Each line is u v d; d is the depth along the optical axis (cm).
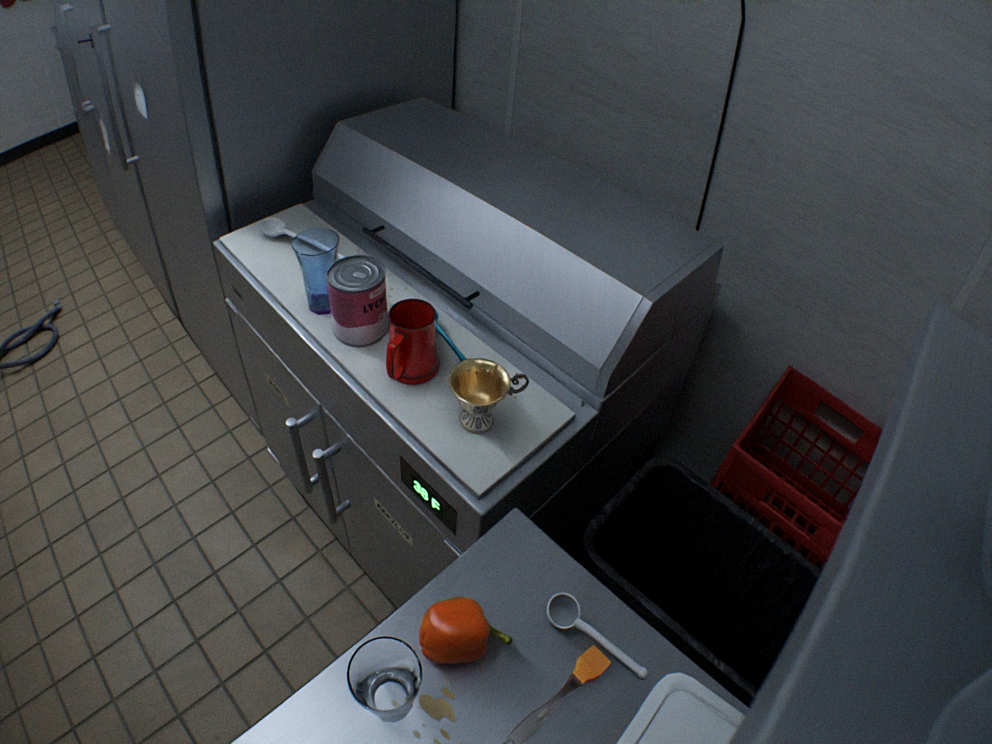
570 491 109.5
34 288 246.1
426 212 114.5
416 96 154.3
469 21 148.2
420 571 114.0
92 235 281.7
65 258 265.3
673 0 106.0
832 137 96.0
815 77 93.0
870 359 109.2
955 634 15.0
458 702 61.5
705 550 108.9
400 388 94.9
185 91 105.9
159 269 204.6
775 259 117.1
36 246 272.4
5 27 297.3
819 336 116.6
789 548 94.3
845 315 109.9
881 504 18.9
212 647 143.3
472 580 72.9
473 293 106.6
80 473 176.6
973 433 22.0
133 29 114.5
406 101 152.7
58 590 145.7
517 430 90.6
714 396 146.4
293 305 107.7
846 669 14.5
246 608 153.1
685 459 164.0
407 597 131.4
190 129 111.5
